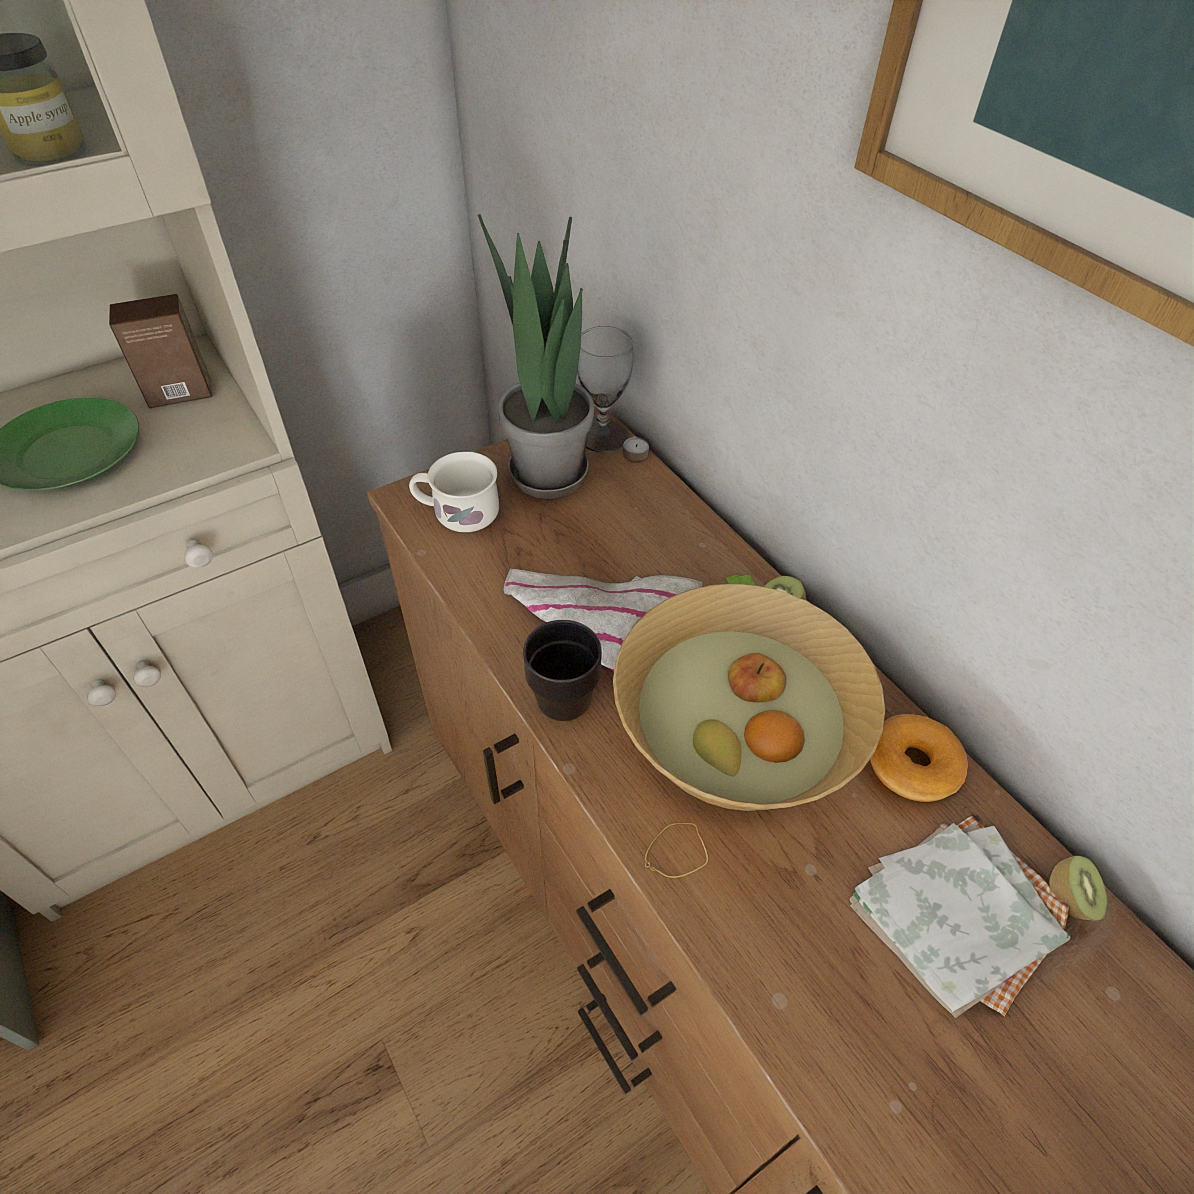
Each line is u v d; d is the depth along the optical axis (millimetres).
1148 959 802
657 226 1070
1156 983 788
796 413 989
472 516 1122
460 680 1219
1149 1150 702
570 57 1081
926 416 826
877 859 862
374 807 1756
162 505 1143
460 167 1477
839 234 826
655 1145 1377
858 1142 702
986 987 762
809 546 1073
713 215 971
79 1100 1405
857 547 995
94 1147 1362
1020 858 865
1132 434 659
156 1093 1413
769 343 979
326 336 1547
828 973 789
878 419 882
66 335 1277
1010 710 892
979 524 825
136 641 1250
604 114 1069
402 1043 1469
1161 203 569
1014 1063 742
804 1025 759
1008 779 937
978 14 621
